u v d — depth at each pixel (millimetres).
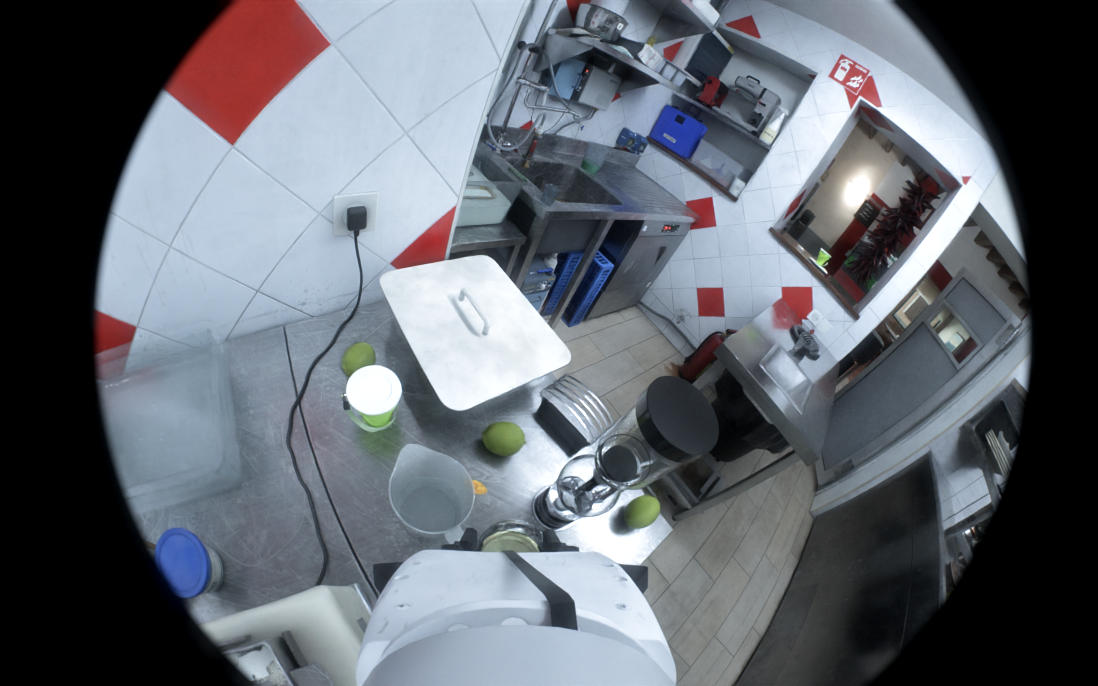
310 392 476
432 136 496
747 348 1166
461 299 617
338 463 427
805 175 1487
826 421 1079
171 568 151
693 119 1868
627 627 68
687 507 1406
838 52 1036
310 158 383
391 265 658
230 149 276
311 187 418
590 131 1858
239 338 460
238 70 208
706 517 1557
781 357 1315
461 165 581
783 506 1785
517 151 1477
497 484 517
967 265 2070
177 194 246
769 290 1851
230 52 181
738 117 1906
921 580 575
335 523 366
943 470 1056
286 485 363
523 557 132
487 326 572
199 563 183
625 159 2196
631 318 2502
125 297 239
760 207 1755
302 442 418
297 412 443
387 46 326
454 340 553
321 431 445
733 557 1424
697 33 1267
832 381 1359
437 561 116
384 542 382
